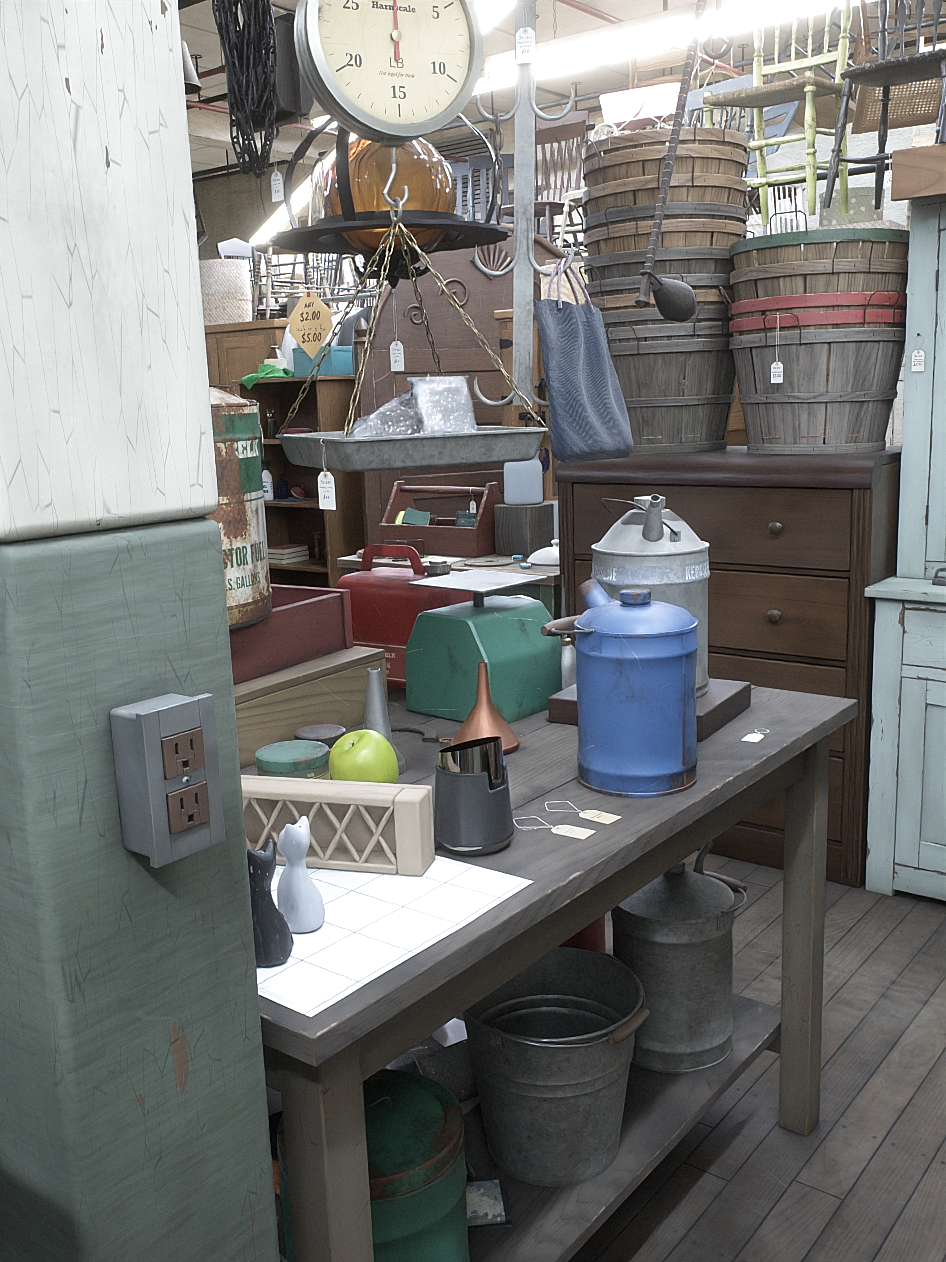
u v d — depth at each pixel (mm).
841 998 2511
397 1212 1297
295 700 1774
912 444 2902
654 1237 1827
